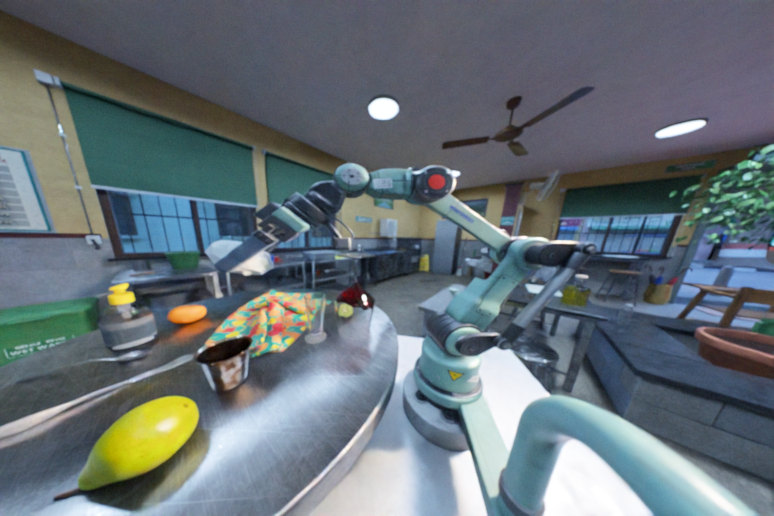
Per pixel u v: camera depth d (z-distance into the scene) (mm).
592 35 1128
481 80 1465
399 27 1107
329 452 189
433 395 273
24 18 1102
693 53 1222
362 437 211
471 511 203
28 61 1141
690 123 1891
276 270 2521
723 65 1299
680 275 2815
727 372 904
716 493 56
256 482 165
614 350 1190
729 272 3257
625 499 215
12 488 158
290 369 305
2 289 1194
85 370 293
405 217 4883
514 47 1208
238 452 188
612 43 1171
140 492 157
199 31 1152
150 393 254
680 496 57
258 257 209
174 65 1391
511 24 1079
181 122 1614
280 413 230
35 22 1122
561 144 2416
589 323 1063
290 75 1457
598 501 213
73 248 1358
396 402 335
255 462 180
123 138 1431
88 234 1392
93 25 1131
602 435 80
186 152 1695
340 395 257
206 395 253
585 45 1186
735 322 2268
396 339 401
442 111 1834
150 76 1488
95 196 1393
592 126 2023
